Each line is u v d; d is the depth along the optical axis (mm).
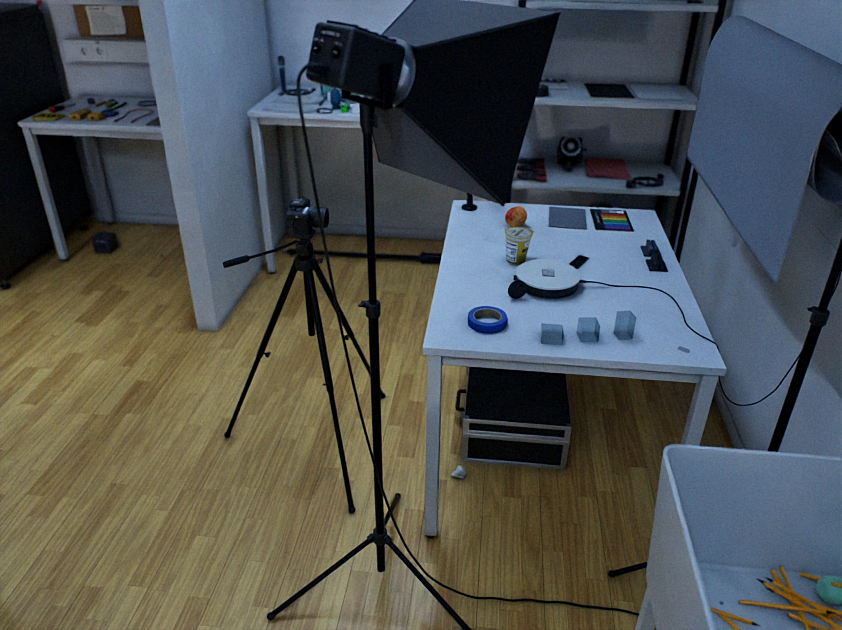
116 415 2805
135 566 2171
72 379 3012
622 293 2163
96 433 2709
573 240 2501
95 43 3869
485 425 2499
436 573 2158
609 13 3553
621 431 2748
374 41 1289
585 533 2301
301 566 2176
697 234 3361
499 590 2107
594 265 2329
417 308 3566
